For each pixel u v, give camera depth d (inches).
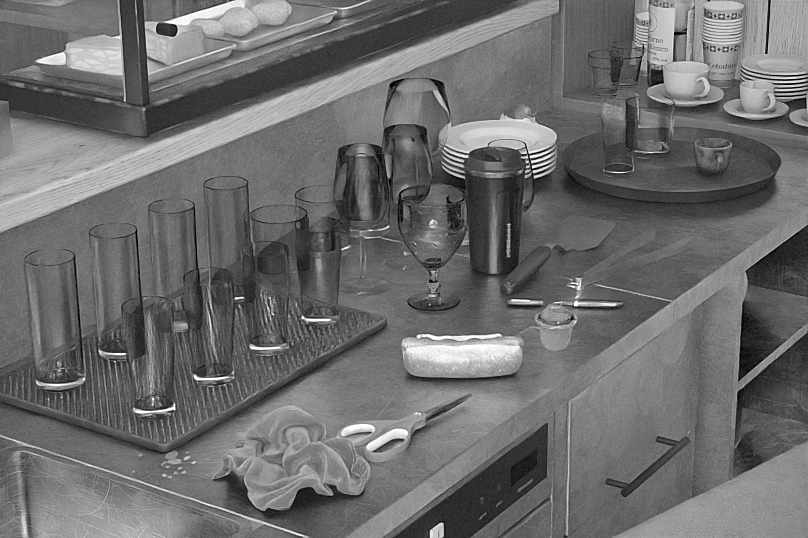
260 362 90.03
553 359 90.29
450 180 117.29
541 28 129.62
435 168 119.71
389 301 97.82
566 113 131.53
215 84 99.31
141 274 97.89
